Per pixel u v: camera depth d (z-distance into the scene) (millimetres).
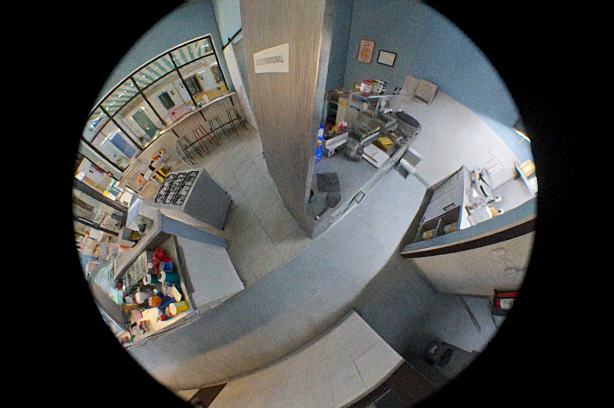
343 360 473
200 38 820
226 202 1664
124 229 379
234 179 2060
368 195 1827
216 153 2511
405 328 851
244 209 1763
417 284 1123
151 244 539
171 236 668
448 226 923
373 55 1129
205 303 572
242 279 1288
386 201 1767
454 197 975
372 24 678
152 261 481
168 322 346
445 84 667
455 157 1121
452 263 685
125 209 1691
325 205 778
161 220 611
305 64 159
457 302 801
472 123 645
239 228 1620
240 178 2063
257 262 1402
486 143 577
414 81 996
